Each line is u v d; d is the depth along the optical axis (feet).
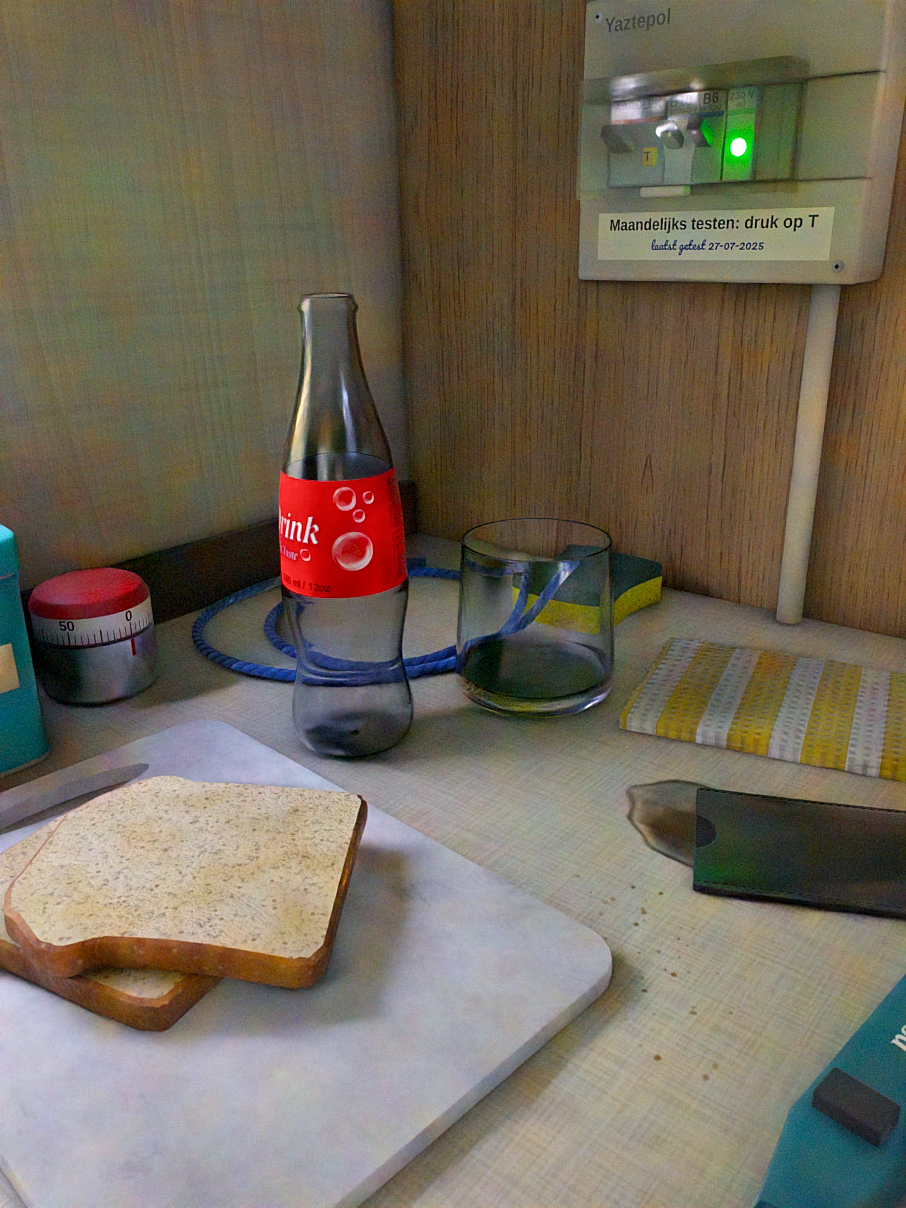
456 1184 0.854
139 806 1.231
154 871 1.105
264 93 2.077
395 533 1.446
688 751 1.554
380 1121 0.885
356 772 1.508
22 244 1.748
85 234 1.835
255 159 2.094
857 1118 0.801
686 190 1.708
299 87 2.144
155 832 1.177
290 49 2.105
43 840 1.235
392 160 2.404
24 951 1.030
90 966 1.006
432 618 2.105
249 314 2.165
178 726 1.602
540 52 2.098
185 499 2.135
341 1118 0.888
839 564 2.011
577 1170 0.865
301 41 2.123
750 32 1.685
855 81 1.608
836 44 1.610
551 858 1.294
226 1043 0.972
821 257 1.715
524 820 1.379
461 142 2.280
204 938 1.004
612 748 1.566
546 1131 0.903
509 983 1.044
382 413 2.564
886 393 1.862
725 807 1.374
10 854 1.208
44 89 1.723
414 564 2.420
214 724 1.607
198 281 2.046
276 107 2.108
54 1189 0.827
